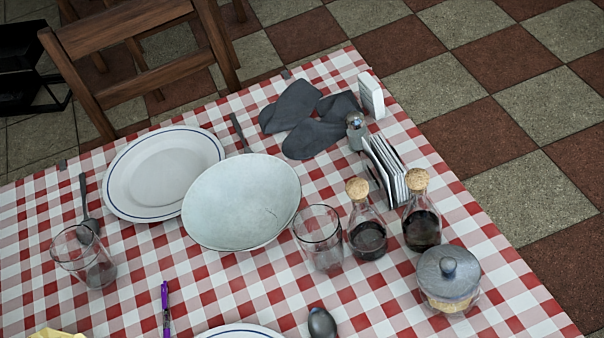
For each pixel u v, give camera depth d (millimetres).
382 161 969
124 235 1064
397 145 1074
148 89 1492
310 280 929
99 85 2646
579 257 1677
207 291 954
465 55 2304
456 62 2289
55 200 1155
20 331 975
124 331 937
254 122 1188
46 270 1047
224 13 2821
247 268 967
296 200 938
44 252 1075
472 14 2454
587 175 1846
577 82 2101
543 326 813
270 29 2668
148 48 2757
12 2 3301
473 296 860
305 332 875
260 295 930
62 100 2627
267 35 2646
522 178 1886
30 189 1189
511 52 2264
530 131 2001
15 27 2535
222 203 1018
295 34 2608
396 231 956
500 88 2155
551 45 2246
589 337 1531
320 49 2507
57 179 1192
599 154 1888
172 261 1006
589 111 2007
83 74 2723
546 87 2114
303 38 2578
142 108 2486
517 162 1930
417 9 2550
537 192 1842
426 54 2353
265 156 1003
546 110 2046
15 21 3157
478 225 934
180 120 1236
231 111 1223
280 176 995
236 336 871
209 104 1251
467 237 924
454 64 2284
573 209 1779
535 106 2068
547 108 2051
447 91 2199
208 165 1112
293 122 1142
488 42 2326
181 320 929
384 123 1116
